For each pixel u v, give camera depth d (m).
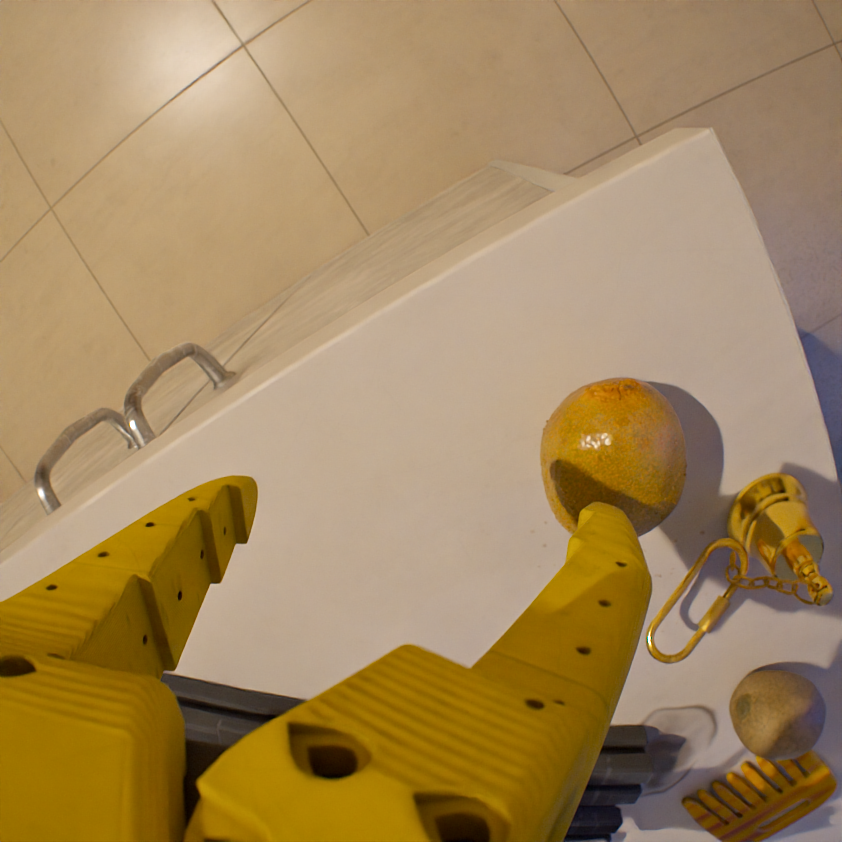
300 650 0.274
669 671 0.272
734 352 0.212
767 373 0.214
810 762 0.297
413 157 1.023
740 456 0.227
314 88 0.981
